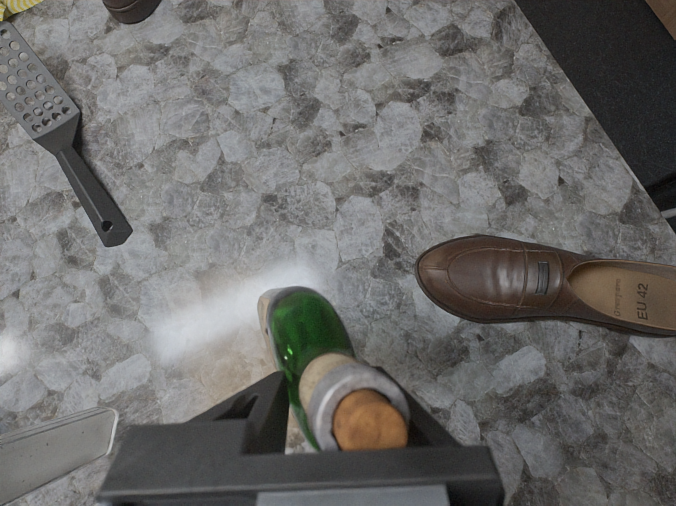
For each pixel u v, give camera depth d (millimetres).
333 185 478
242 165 491
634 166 1287
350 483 80
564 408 406
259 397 120
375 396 98
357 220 466
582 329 423
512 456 398
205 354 439
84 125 518
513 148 476
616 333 420
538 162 470
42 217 490
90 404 434
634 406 402
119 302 459
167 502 89
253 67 524
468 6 527
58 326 456
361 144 489
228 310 449
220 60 529
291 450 411
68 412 433
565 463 394
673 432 395
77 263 473
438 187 470
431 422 117
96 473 417
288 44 529
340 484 80
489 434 404
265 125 502
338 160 485
